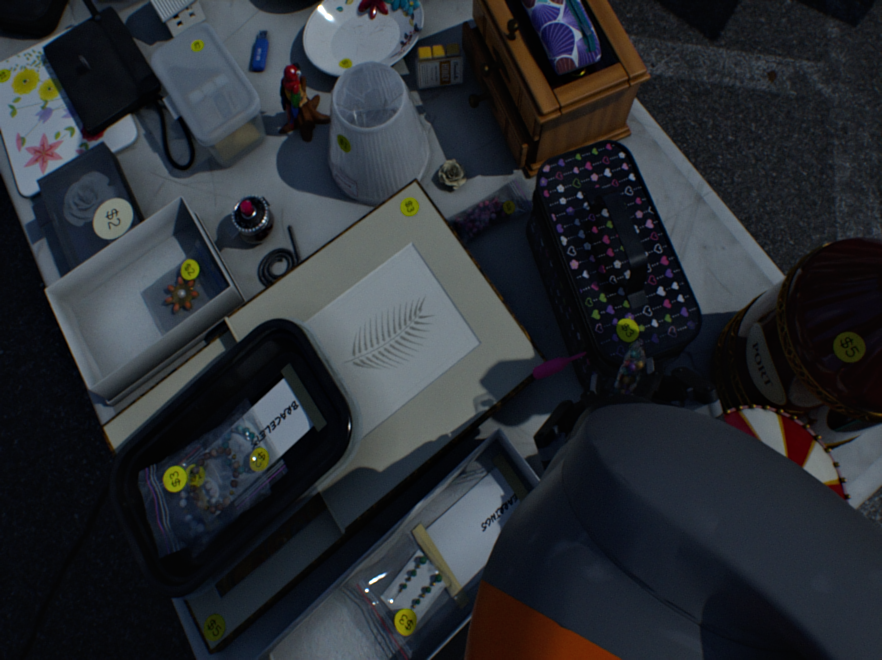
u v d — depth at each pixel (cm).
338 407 59.6
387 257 69.3
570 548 21.4
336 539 62.4
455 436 62.8
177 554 61.6
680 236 74.2
